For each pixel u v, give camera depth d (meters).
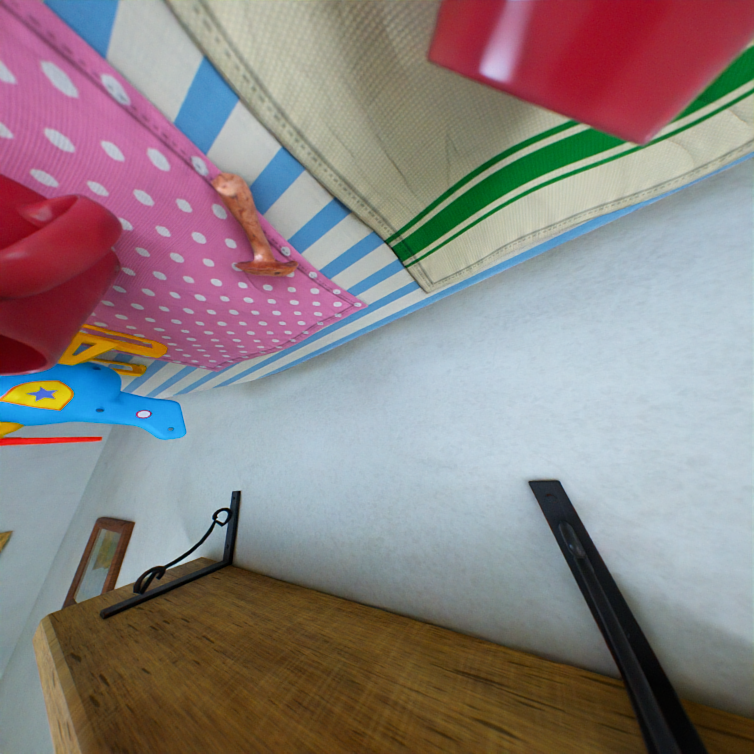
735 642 0.117
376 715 0.127
